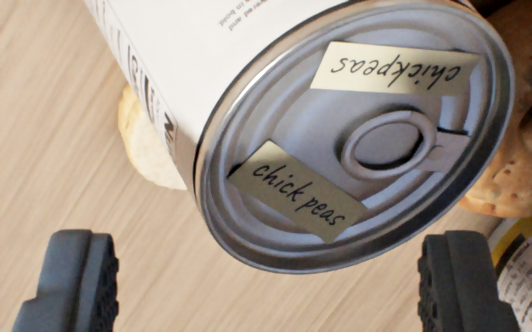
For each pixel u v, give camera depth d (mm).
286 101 272
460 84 290
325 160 289
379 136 291
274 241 300
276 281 486
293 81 269
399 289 521
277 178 286
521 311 506
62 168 407
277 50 259
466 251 220
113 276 228
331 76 272
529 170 457
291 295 496
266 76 265
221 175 279
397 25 271
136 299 462
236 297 483
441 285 213
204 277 468
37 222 418
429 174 307
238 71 264
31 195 409
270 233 298
